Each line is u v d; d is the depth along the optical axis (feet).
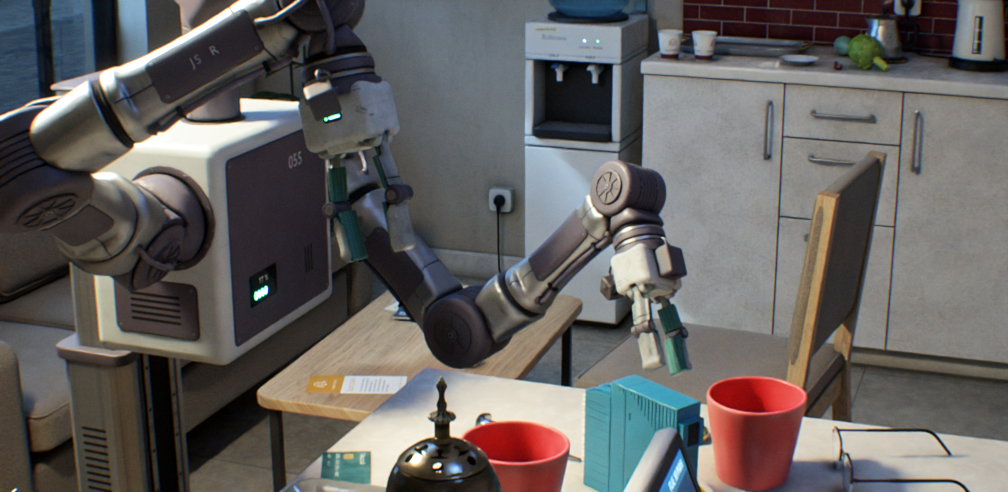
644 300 5.581
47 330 11.149
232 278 5.601
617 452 4.906
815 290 8.874
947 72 13.522
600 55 14.584
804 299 8.919
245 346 5.754
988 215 13.248
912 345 13.822
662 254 5.612
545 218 15.249
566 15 14.830
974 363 13.875
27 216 4.172
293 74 17.386
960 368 13.938
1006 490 4.961
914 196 13.456
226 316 5.602
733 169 14.022
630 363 10.027
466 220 17.063
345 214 4.169
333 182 4.165
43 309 11.675
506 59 16.375
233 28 4.087
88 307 6.134
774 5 15.122
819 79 13.452
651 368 5.496
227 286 5.582
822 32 15.014
